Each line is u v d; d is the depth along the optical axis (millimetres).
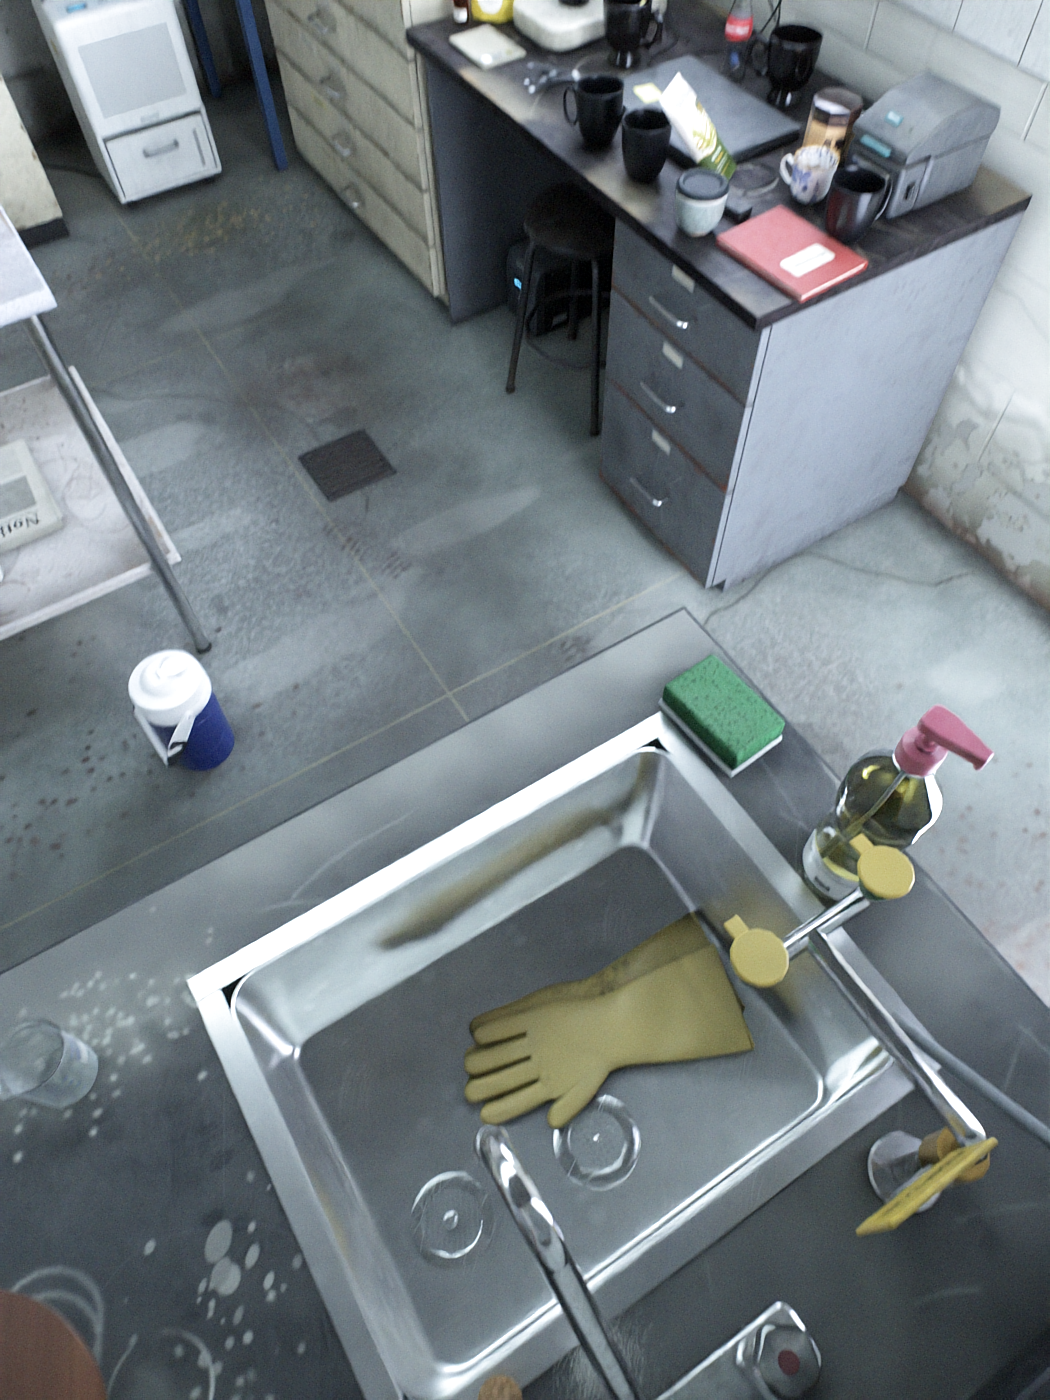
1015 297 1825
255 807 1895
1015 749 1930
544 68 1888
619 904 1061
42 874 1828
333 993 949
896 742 1944
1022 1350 660
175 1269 696
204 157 3005
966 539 2219
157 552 1826
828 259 1564
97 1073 771
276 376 2593
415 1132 940
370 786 905
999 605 2126
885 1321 670
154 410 2529
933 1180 532
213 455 2433
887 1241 696
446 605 2158
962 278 1745
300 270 2849
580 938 1041
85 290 2817
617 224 1749
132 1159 736
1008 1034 772
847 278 1557
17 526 1897
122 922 838
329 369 2604
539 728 936
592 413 2392
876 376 1833
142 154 2903
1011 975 798
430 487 2357
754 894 889
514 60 1971
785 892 839
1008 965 802
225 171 3151
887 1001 787
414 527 2287
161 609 2168
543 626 2121
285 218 2998
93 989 807
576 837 1002
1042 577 2080
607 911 1057
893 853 650
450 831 877
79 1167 734
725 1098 951
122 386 2584
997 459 2038
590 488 2344
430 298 2764
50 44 2737
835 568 2193
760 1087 956
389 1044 985
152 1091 762
